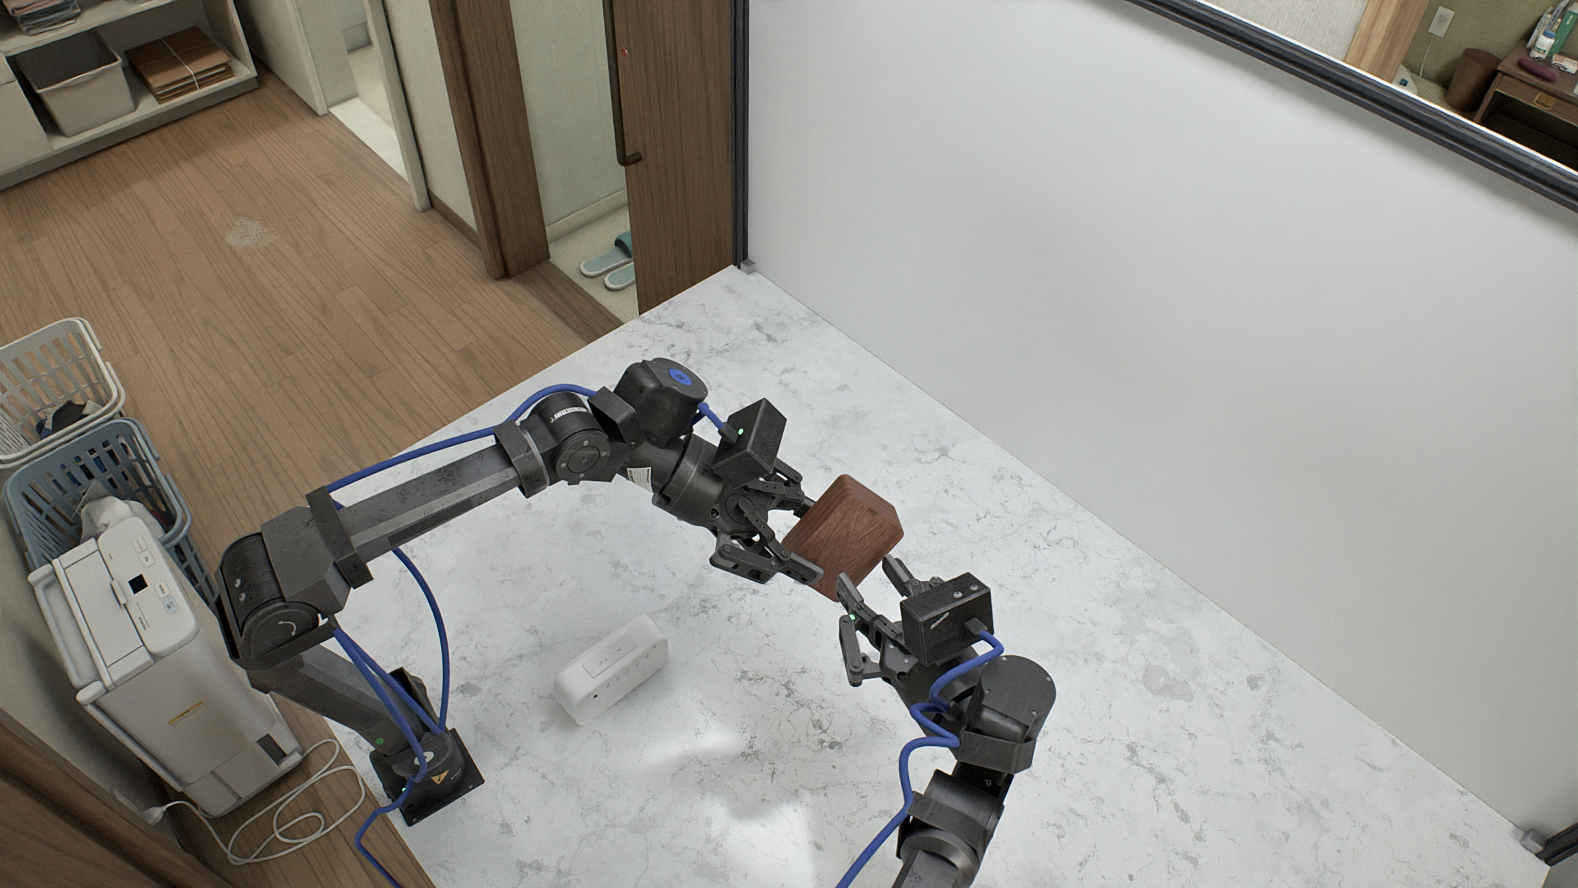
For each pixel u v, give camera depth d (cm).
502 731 107.6
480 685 111.4
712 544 126.9
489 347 256.2
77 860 116.0
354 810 170.3
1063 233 112.5
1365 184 82.9
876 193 133.3
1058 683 114.8
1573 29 345.3
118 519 181.1
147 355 249.1
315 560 70.8
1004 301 125.4
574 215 288.4
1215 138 92.0
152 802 157.9
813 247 150.2
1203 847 101.0
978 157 116.4
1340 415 96.2
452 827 99.6
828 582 92.4
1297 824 102.7
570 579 122.2
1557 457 80.6
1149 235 103.6
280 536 72.3
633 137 179.7
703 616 119.5
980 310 129.6
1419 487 92.9
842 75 126.5
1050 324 121.3
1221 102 89.6
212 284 270.2
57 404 220.6
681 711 110.6
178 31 351.3
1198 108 91.8
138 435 189.8
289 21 308.9
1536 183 70.2
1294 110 84.5
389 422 236.6
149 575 145.6
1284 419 101.8
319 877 161.3
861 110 127.3
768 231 157.0
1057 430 129.9
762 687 113.2
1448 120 74.1
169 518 210.5
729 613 119.9
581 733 108.1
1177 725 111.2
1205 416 109.9
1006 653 117.4
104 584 144.0
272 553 71.3
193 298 265.7
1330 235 87.8
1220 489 113.4
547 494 131.3
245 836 165.1
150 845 127.7
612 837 100.0
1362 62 84.0
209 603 193.3
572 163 277.4
